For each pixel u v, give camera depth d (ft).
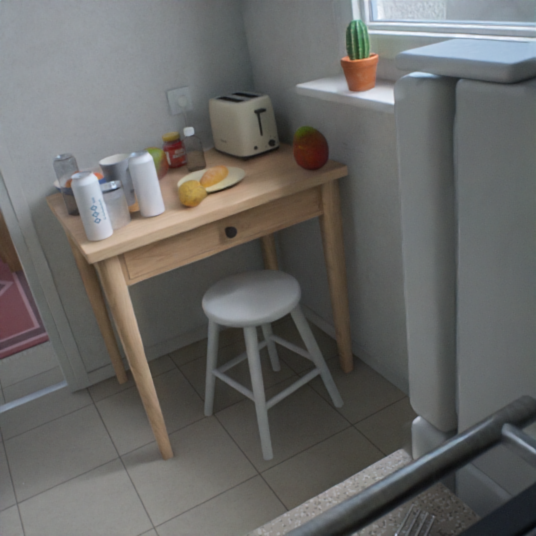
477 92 1.146
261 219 5.674
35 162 6.271
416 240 1.483
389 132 5.200
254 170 6.064
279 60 6.407
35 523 5.614
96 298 6.832
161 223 5.186
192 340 7.934
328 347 7.404
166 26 6.415
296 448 5.988
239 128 6.228
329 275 6.387
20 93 5.968
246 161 6.371
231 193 5.574
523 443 0.763
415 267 1.526
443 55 1.216
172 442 6.336
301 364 7.187
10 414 7.176
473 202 1.262
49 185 6.421
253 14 6.545
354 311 6.893
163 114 6.741
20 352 8.386
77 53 6.090
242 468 5.861
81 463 6.254
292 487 5.555
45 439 6.677
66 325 7.025
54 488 5.988
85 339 7.245
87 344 7.281
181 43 6.555
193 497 5.627
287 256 8.000
